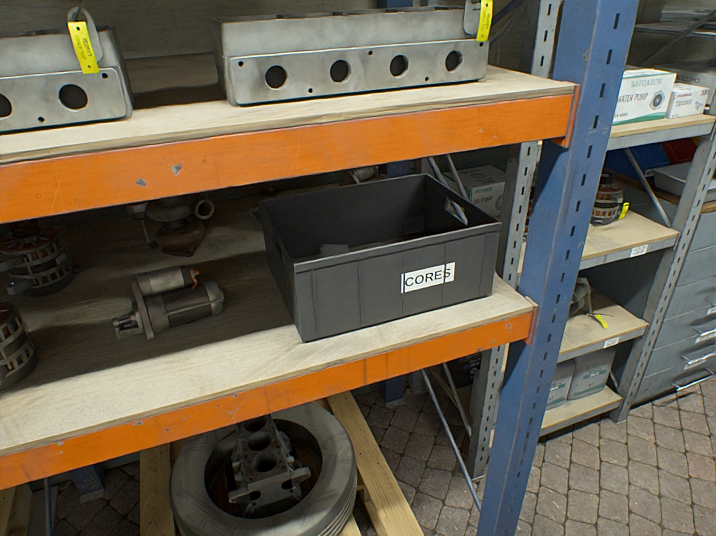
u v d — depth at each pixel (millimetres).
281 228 1088
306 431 1766
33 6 1126
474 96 707
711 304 1739
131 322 892
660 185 1644
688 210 1484
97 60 602
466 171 1708
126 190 597
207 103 718
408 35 729
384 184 1128
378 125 675
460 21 748
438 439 1922
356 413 1861
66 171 564
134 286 879
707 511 1621
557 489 1716
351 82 718
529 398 1106
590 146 817
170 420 786
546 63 1058
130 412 758
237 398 814
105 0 1171
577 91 763
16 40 567
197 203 1124
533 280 973
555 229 883
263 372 829
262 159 640
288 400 857
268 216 969
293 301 882
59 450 738
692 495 1675
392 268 875
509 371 1123
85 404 775
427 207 1179
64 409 767
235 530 1299
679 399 2056
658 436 1896
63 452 742
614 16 716
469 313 956
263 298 1023
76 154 560
